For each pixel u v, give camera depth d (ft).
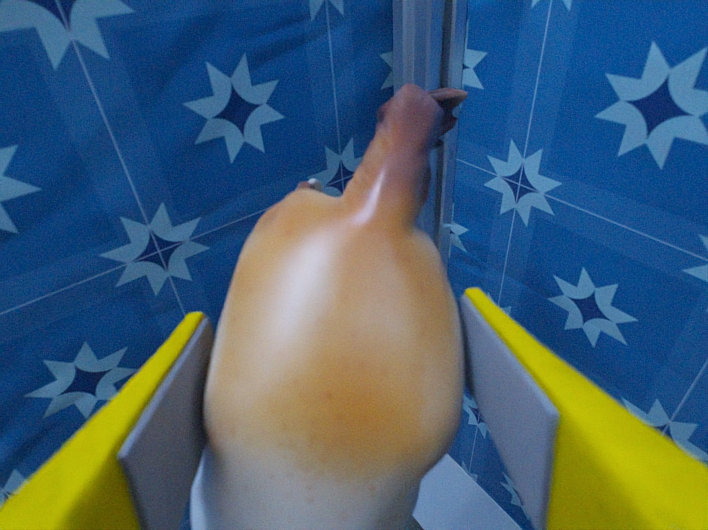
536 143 0.785
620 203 0.706
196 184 0.732
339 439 0.236
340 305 0.247
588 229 0.770
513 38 0.741
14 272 0.629
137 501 0.189
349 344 0.242
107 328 0.752
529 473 0.217
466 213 1.003
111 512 0.173
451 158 0.947
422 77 0.812
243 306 0.259
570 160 0.746
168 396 0.228
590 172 0.726
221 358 0.256
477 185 0.941
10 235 0.605
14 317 0.655
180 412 0.242
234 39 0.666
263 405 0.237
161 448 0.215
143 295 0.765
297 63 0.744
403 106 0.320
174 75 0.639
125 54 0.591
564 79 0.699
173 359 0.250
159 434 0.214
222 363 0.254
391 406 0.241
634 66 0.613
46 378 0.727
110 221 0.676
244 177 0.780
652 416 0.817
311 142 0.831
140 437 0.195
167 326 0.822
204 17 0.628
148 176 0.680
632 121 0.643
